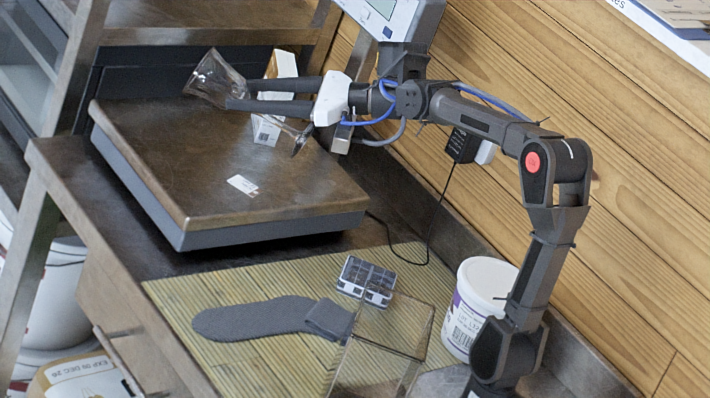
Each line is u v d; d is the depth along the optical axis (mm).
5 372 2253
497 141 1813
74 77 2123
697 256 1888
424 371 1934
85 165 2077
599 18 2015
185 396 1808
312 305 1965
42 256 2168
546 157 1717
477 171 2199
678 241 1911
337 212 2107
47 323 2522
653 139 1943
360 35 2183
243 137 2162
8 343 2222
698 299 1887
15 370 2544
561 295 2069
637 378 1964
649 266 1949
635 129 1967
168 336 1805
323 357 1875
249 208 1983
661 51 1933
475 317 1954
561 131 2069
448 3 2251
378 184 2340
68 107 2147
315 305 1950
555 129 2077
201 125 2146
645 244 1956
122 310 1924
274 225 2045
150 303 1840
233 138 2148
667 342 1928
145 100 2150
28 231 2143
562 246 1741
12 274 2182
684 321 1905
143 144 2030
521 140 1778
